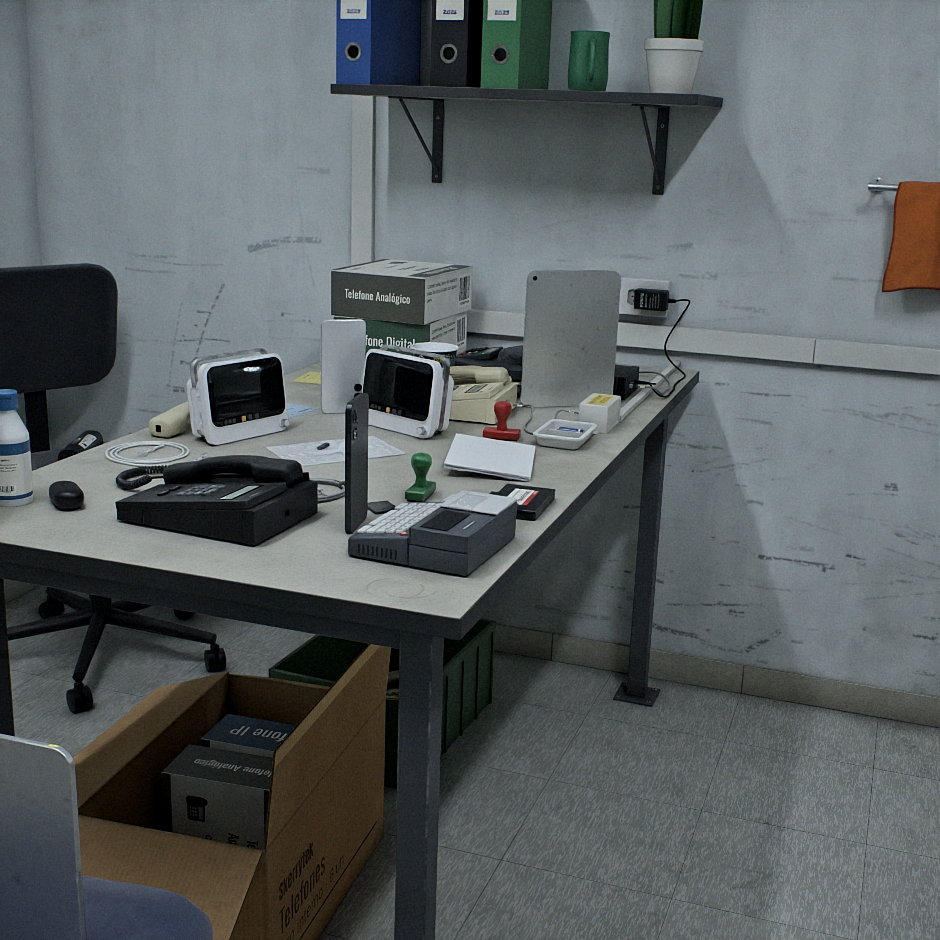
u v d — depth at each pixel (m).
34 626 2.873
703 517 2.818
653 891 2.135
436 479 1.835
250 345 3.089
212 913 1.682
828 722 2.761
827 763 2.583
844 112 2.514
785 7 2.502
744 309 2.674
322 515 1.655
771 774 2.532
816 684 2.819
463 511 1.527
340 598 1.378
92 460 1.871
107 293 3.013
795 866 2.221
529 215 2.778
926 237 2.443
